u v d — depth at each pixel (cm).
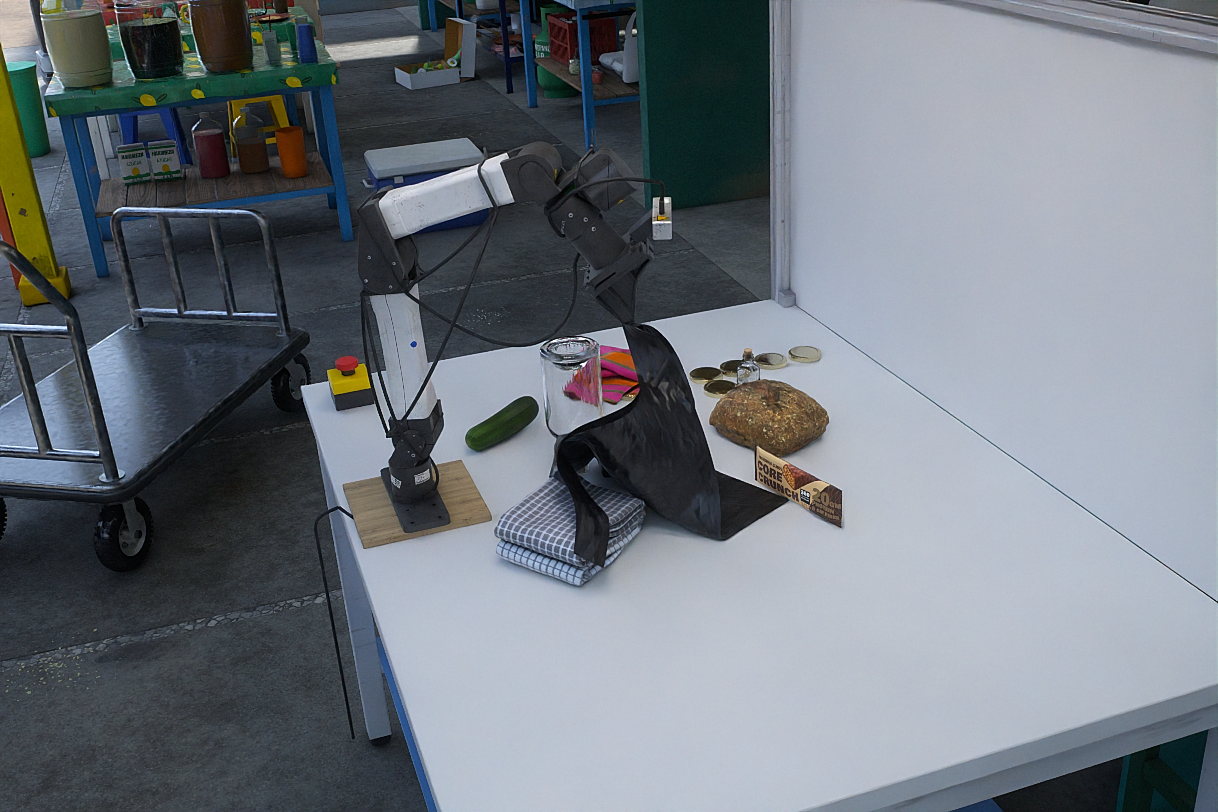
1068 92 169.7
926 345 216.2
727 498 191.8
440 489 197.4
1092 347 175.1
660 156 589.6
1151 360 164.5
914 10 200.3
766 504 189.6
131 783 264.3
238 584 330.5
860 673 152.8
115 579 336.3
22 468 332.0
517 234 583.0
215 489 378.2
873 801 136.1
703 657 157.4
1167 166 155.2
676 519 182.0
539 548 173.3
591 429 171.2
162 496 376.2
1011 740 140.7
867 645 157.7
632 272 175.1
